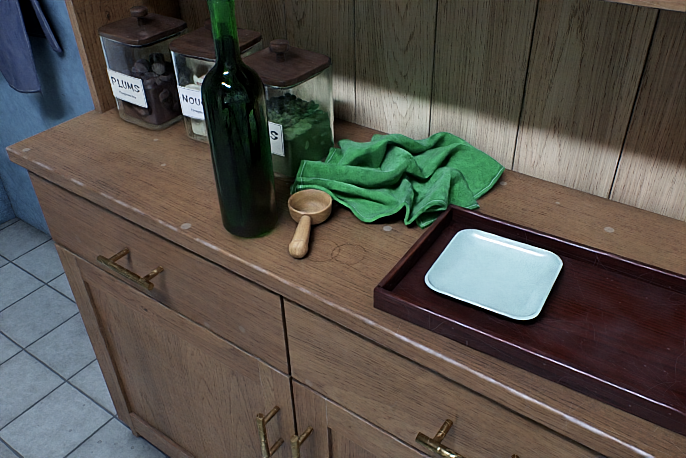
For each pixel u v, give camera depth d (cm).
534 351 61.2
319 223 83.4
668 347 64.0
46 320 186.0
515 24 83.0
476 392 66.5
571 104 83.9
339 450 92.4
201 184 93.3
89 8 105.2
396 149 89.6
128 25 103.7
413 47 93.9
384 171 86.3
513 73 86.5
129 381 131.8
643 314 67.9
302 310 78.5
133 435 152.7
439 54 91.9
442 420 72.5
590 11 76.7
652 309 68.5
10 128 195.9
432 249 78.1
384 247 79.8
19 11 142.4
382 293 68.7
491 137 93.6
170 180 94.4
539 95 85.9
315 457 96.3
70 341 178.8
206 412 115.3
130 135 106.7
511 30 83.7
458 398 68.8
